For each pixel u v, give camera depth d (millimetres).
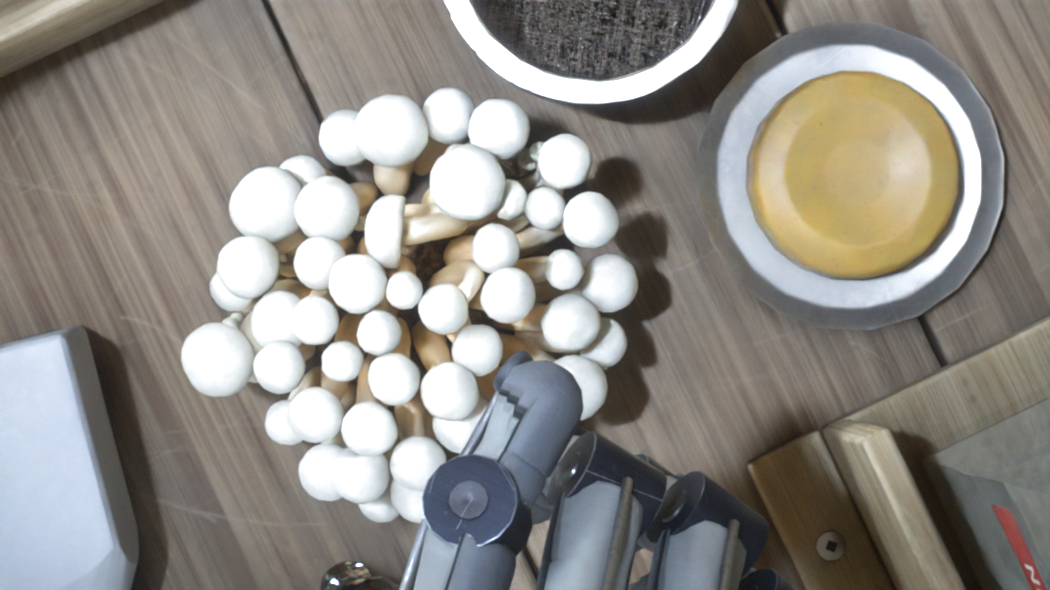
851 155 747
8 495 704
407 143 706
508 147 706
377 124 705
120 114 759
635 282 714
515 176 745
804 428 760
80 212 757
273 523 753
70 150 758
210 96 760
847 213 745
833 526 752
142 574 751
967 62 768
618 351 717
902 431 749
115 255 756
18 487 704
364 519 754
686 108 765
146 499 752
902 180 746
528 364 491
